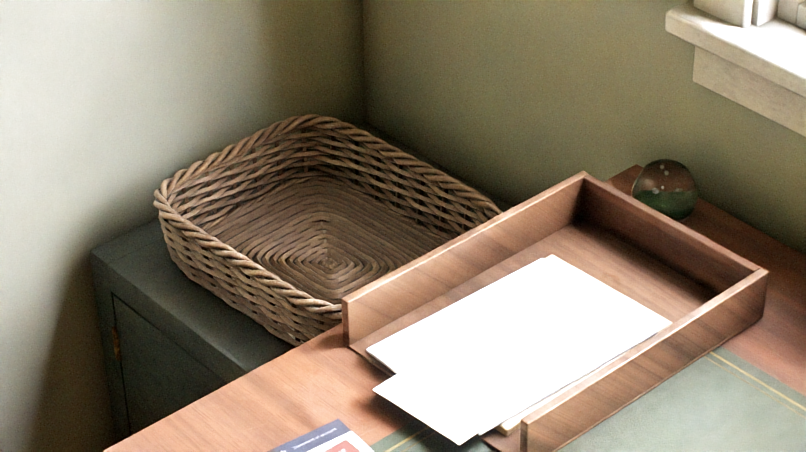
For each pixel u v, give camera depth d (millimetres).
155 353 2112
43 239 2120
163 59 2127
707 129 1925
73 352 2233
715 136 1919
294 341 1972
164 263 2118
